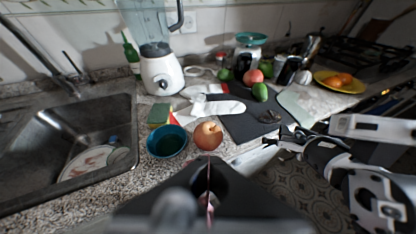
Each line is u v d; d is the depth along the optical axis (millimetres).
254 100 494
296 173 1169
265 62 565
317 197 1035
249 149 363
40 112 453
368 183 117
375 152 126
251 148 364
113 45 545
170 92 501
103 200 264
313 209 979
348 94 526
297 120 415
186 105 478
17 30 362
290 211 56
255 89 473
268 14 726
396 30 896
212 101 490
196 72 664
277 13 744
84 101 497
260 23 744
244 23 706
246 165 622
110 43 537
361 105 695
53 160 452
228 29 694
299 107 459
